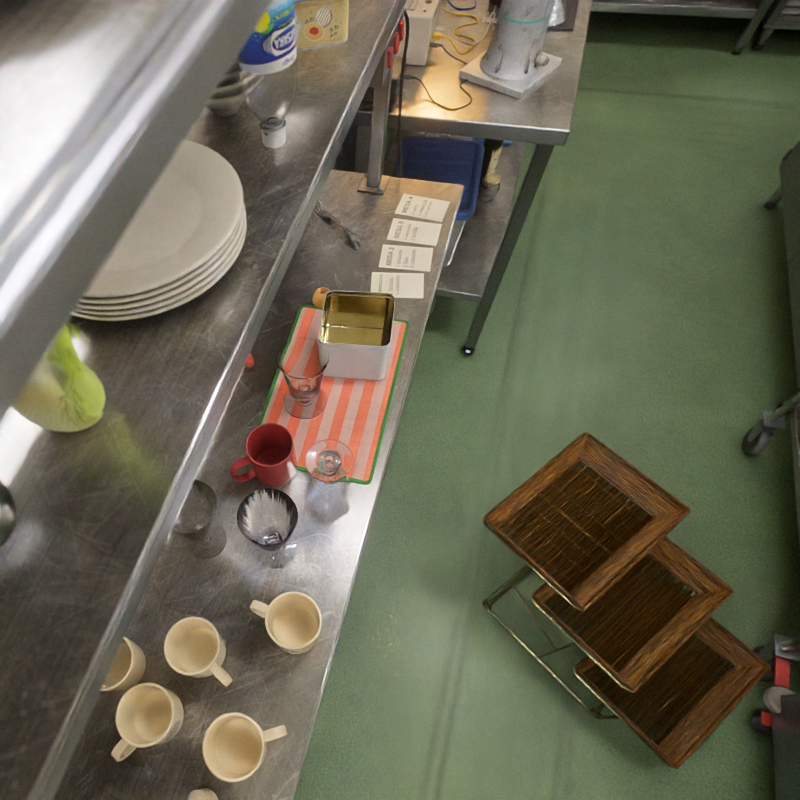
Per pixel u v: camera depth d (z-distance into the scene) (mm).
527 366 2079
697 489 1794
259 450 972
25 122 267
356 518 917
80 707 437
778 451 1826
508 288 2263
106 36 298
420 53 1474
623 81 2812
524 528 1394
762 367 1975
